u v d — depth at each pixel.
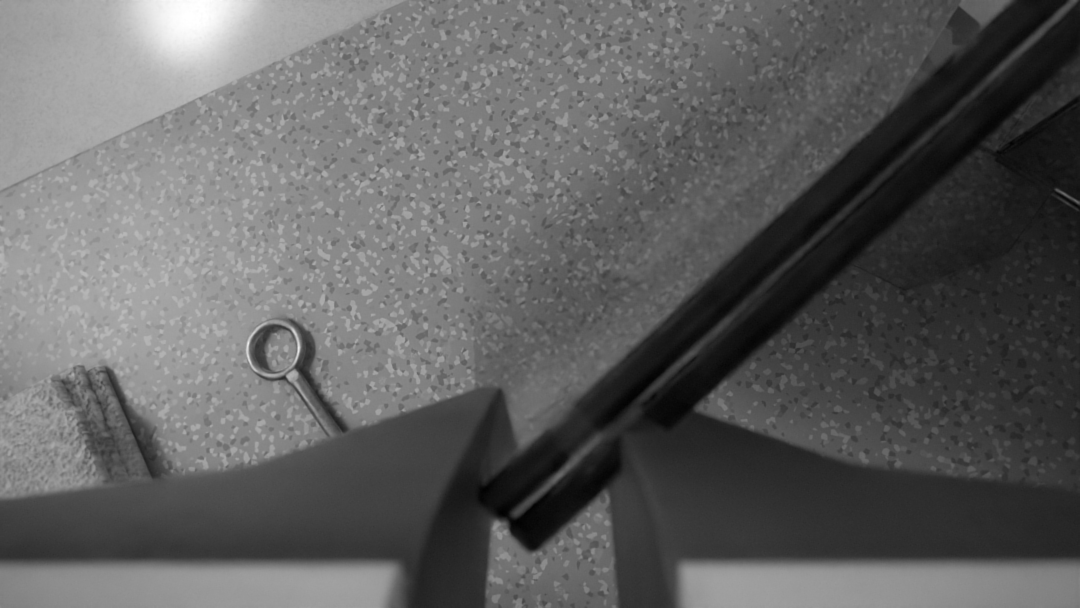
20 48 1.413
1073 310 0.277
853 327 0.285
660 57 0.310
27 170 1.373
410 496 0.051
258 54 1.351
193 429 0.311
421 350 0.304
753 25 0.307
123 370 0.318
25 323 0.327
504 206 0.308
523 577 0.286
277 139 0.325
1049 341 0.276
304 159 0.322
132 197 0.329
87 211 0.331
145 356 0.318
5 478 0.293
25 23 1.419
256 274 0.317
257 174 0.324
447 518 0.053
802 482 0.053
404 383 0.303
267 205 0.321
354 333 0.308
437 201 0.312
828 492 0.050
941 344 0.281
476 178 0.312
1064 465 0.270
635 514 0.059
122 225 0.328
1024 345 0.277
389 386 0.303
